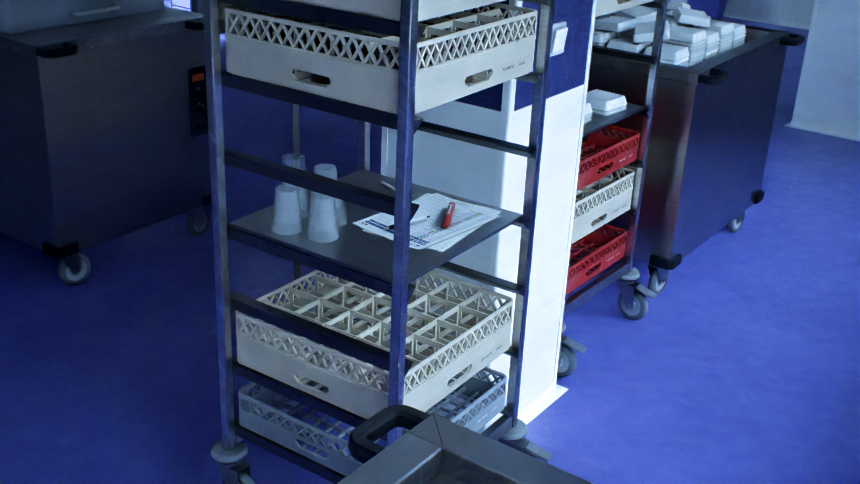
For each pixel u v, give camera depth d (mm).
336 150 5380
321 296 2708
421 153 2774
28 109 3477
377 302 2598
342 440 2386
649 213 3756
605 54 3489
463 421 2533
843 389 3367
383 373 2240
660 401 3249
